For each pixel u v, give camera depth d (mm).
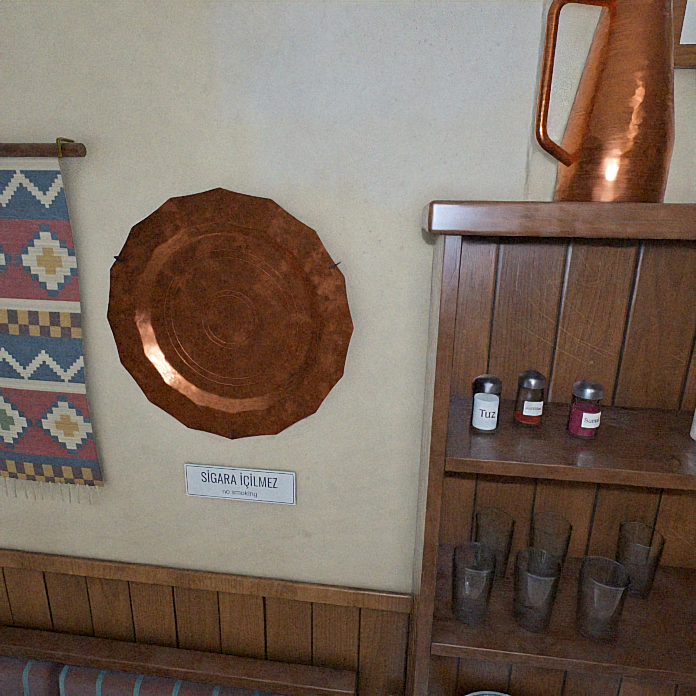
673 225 468
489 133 705
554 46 514
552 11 505
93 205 810
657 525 805
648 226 471
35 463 943
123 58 743
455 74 691
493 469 585
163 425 905
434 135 715
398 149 727
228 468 906
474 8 667
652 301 714
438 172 728
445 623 697
